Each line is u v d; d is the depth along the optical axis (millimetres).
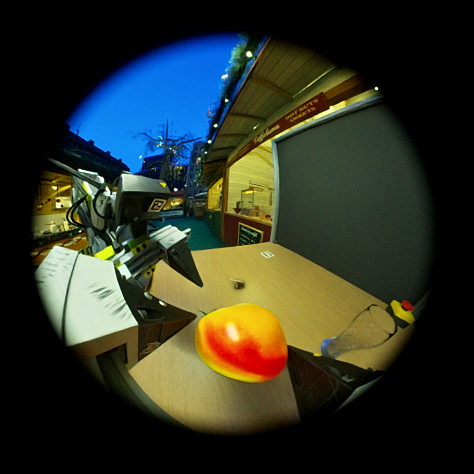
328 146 187
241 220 1694
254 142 954
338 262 278
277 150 543
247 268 429
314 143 251
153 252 96
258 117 580
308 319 137
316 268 376
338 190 246
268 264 460
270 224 1037
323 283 259
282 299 241
